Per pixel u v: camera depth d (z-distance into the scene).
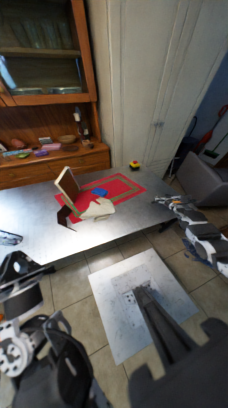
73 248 0.569
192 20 0.578
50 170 1.060
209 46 0.690
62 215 0.648
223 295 0.945
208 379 0.106
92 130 1.209
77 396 0.166
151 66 0.667
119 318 0.560
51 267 0.319
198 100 0.955
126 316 0.558
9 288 0.221
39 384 0.172
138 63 0.636
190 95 0.897
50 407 0.157
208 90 1.371
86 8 0.569
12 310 0.204
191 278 1.024
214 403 0.090
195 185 1.193
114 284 0.644
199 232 0.345
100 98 0.855
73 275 1.040
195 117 1.536
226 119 1.758
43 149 0.977
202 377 0.109
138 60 0.627
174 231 1.333
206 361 0.120
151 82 0.732
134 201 0.781
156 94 0.803
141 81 0.708
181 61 0.702
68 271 1.062
